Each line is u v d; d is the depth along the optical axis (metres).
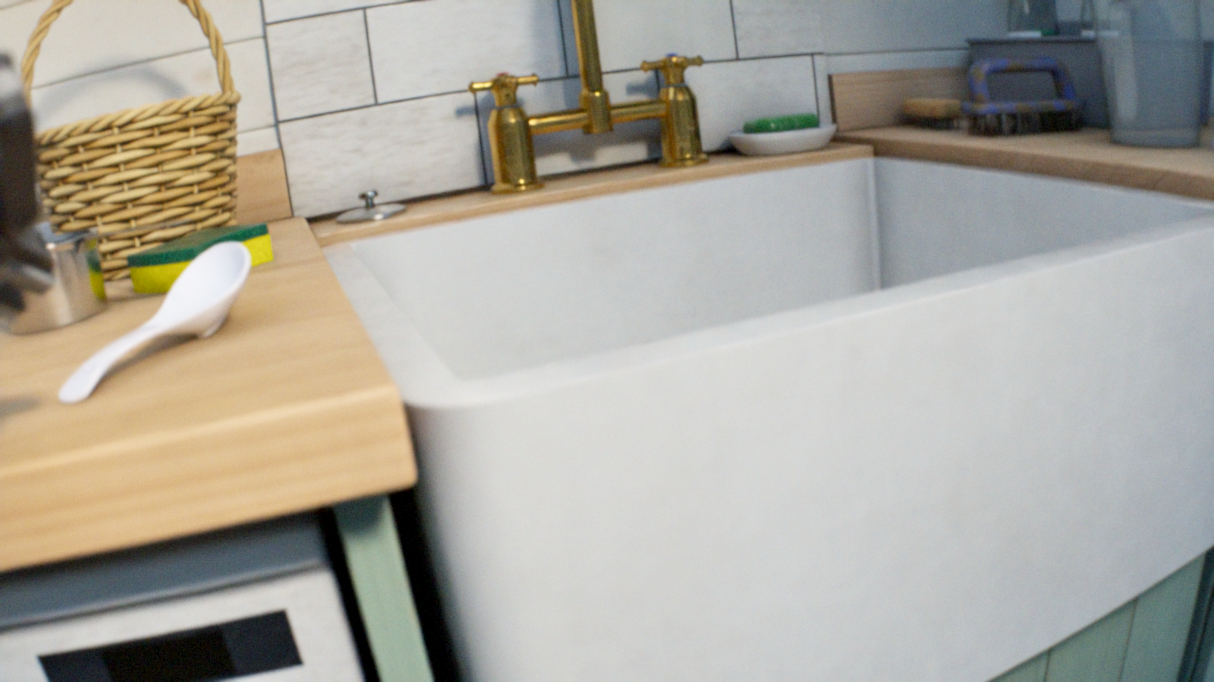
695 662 0.426
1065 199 0.705
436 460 0.371
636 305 0.903
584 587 0.395
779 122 0.973
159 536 0.308
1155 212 0.613
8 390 0.386
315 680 0.397
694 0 0.988
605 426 0.380
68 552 0.296
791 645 0.445
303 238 0.729
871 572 0.452
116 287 0.637
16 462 0.286
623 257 0.889
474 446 0.365
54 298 0.510
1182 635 0.666
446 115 0.928
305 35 0.861
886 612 0.463
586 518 0.387
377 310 0.533
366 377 0.338
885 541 0.450
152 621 0.365
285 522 0.388
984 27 1.147
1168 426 0.523
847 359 0.414
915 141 0.926
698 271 0.918
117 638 0.361
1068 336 0.465
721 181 0.907
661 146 1.013
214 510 0.313
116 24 0.804
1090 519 0.512
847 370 0.415
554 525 0.383
